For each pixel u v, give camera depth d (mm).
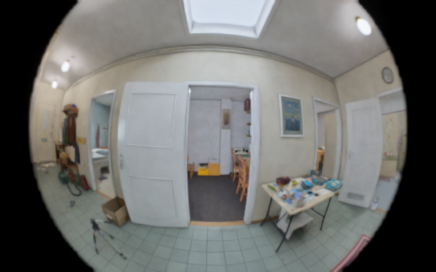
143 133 1112
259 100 1391
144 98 1132
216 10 1036
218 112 4164
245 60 1432
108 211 707
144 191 1047
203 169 3855
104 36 659
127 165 1015
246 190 2465
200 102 4162
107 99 3270
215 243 880
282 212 1064
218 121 4138
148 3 511
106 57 1118
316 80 1495
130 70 1345
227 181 3098
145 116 1129
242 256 644
